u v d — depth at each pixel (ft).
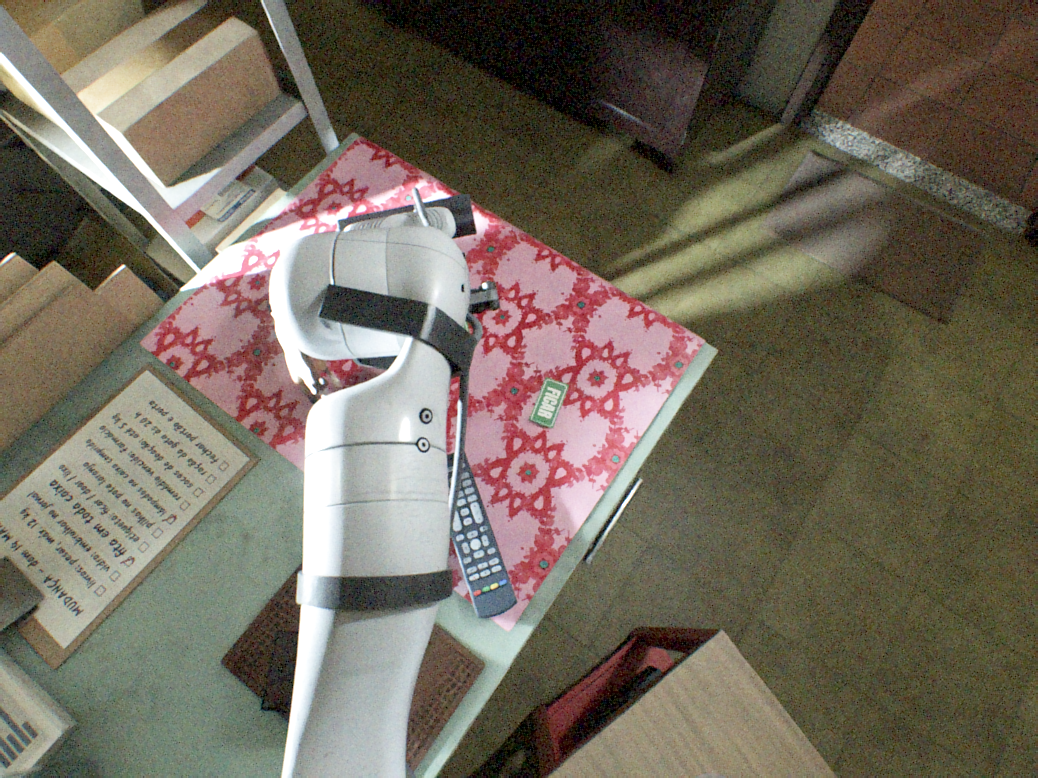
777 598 4.726
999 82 6.879
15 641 2.235
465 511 2.339
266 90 2.854
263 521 2.409
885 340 5.602
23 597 2.259
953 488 5.070
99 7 2.627
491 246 2.901
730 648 2.634
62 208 5.311
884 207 6.176
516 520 2.410
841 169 6.364
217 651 2.226
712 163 6.401
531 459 2.506
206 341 2.711
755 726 2.519
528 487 2.461
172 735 2.121
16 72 1.917
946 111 6.703
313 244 0.967
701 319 5.677
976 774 4.279
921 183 6.313
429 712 2.145
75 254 5.920
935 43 7.117
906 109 6.712
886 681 4.505
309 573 0.851
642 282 5.830
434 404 0.941
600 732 2.510
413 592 0.831
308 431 0.919
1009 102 6.761
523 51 6.093
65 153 2.792
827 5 5.475
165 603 2.289
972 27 7.225
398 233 0.983
